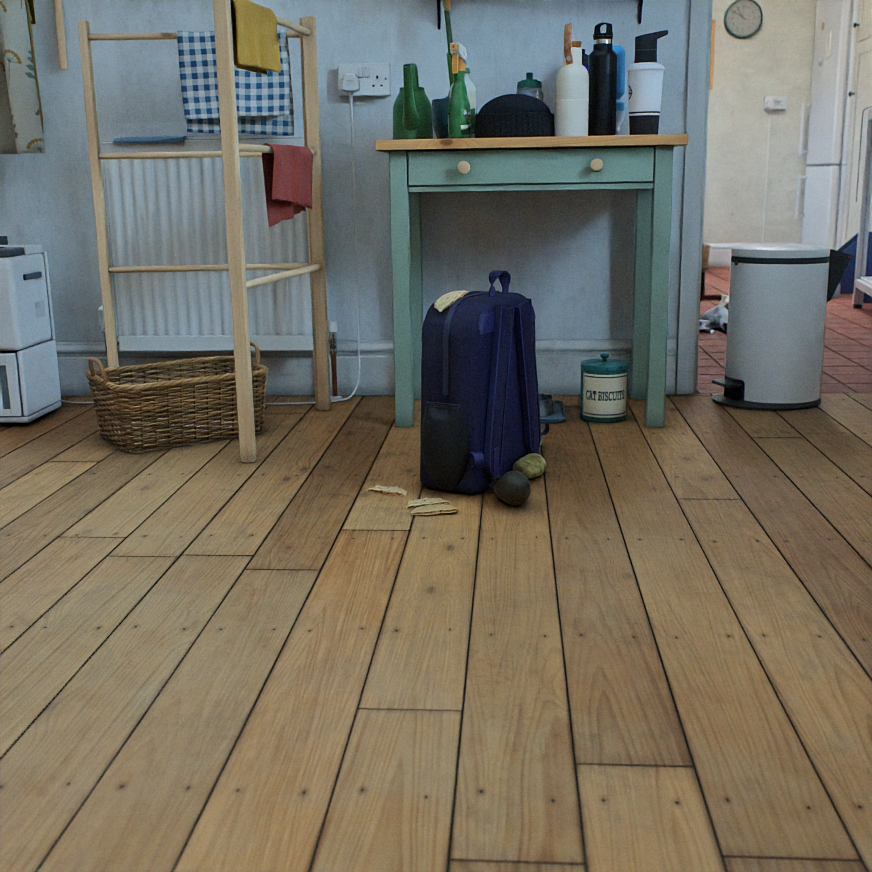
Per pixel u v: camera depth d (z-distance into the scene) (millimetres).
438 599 1612
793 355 2840
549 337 3108
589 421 2770
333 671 1381
